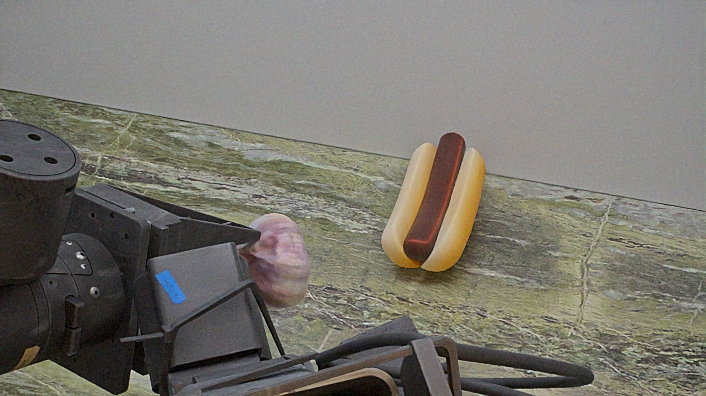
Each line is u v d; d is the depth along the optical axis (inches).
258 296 28.02
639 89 44.79
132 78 51.24
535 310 43.28
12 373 41.91
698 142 45.22
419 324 42.97
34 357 29.63
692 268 44.52
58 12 50.56
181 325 27.38
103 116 52.03
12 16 51.35
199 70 50.03
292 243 34.37
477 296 43.85
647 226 46.18
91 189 32.66
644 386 40.68
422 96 47.62
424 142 48.71
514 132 47.27
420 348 16.98
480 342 42.28
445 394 16.63
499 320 42.99
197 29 49.01
